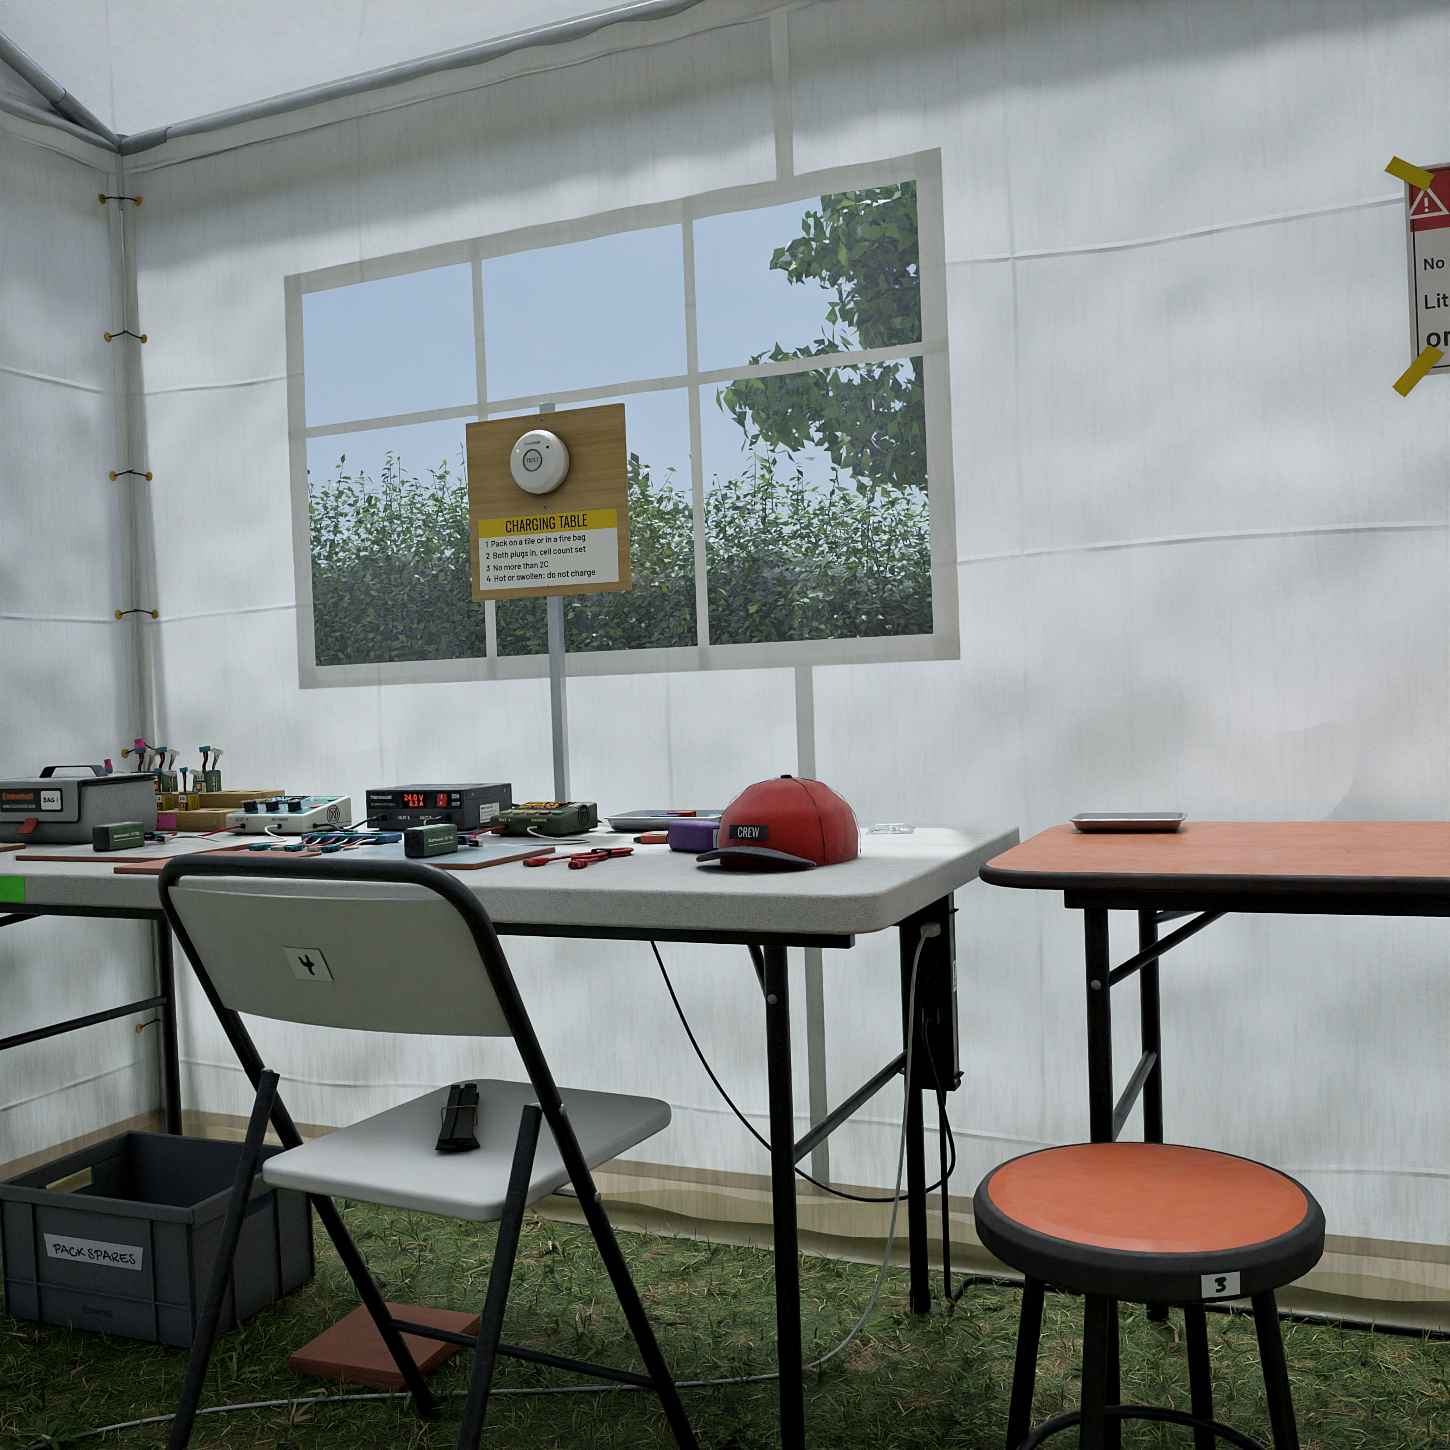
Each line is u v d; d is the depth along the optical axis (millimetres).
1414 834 1838
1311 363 2060
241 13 2632
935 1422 1801
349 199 2729
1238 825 2035
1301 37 2045
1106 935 1659
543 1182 1500
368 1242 2515
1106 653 2193
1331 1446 1723
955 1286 2244
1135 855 1737
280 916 1415
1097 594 2195
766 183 2389
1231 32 2082
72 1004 2808
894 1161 2358
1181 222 2122
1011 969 2270
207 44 2720
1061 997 2239
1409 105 1992
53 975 2769
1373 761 2044
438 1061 2719
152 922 3000
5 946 2669
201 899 1476
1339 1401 1831
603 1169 2580
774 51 2377
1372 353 2026
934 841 1981
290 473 2808
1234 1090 2137
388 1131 1683
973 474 2265
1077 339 2189
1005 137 2227
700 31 2423
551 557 2475
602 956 2568
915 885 1634
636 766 2527
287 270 2802
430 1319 2131
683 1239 2442
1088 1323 1288
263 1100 1612
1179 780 2156
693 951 2495
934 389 2282
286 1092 2873
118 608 2944
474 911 1335
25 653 2730
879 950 2358
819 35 2336
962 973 2302
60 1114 2773
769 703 2422
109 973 2896
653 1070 2534
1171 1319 2094
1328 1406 1819
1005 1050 2278
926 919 2126
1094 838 1941
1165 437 2147
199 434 2902
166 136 2905
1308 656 2075
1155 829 1979
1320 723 2072
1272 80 2063
